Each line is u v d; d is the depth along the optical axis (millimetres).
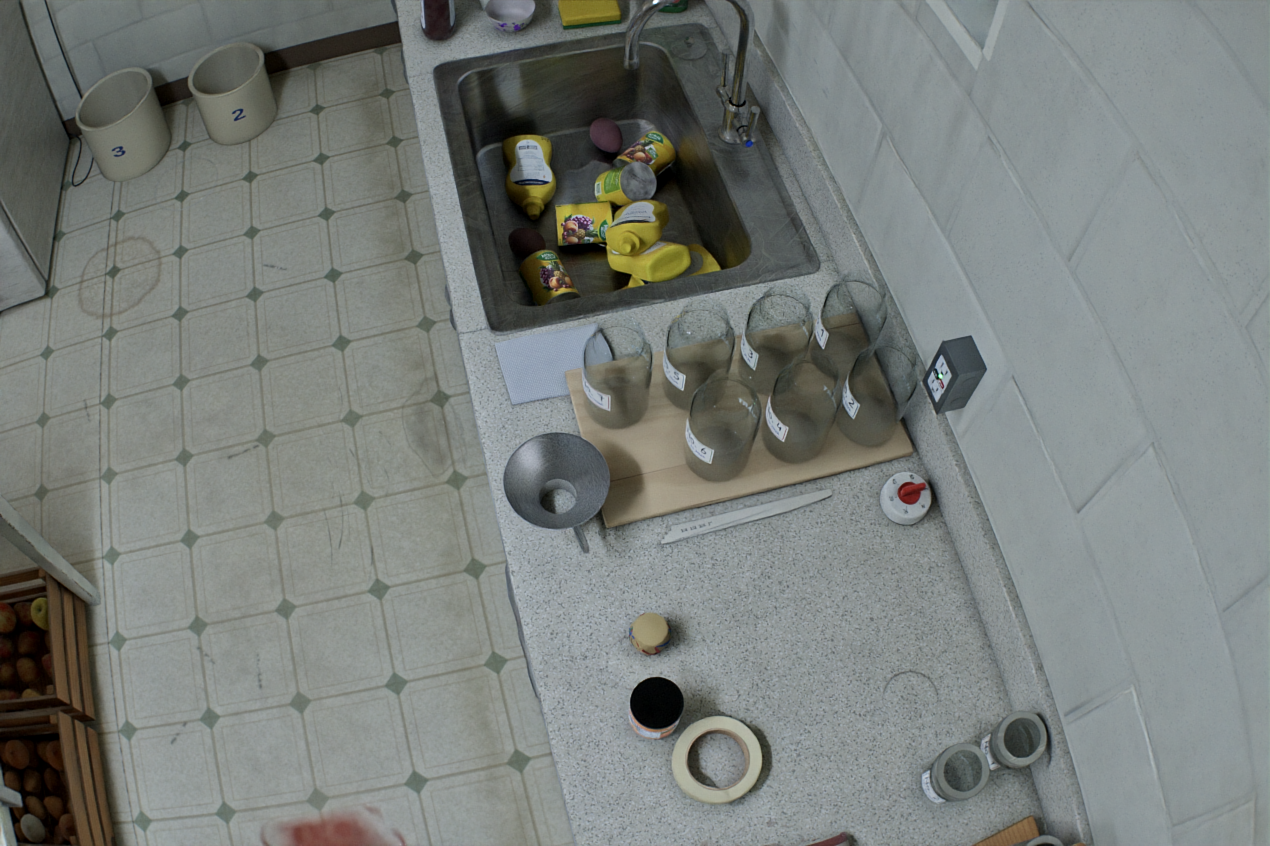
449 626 2258
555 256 1778
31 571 2066
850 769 1237
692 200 1881
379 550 2341
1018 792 1212
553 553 1376
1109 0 747
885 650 1312
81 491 2399
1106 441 972
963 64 1070
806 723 1267
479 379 1502
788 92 1654
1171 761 891
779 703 1280
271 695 2172
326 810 2053
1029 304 1076
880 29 1254
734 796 1201
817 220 1638
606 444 1437
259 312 2653
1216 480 781
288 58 3072
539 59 1829
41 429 2484
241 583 2296
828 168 1572
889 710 1273
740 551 1379
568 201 1917
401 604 2281
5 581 2074
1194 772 840
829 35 1432
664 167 1915
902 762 1240
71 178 2924
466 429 2490
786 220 1643
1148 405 880
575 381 1484
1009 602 1237
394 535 2359
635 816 1212
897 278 1422
